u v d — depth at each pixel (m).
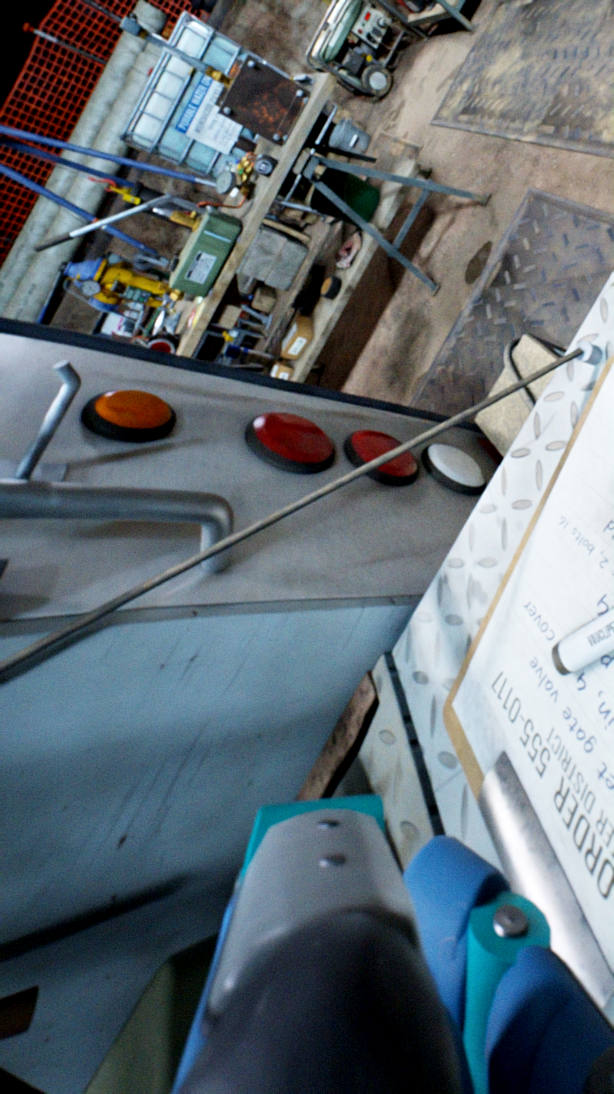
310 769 0.467
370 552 0.501
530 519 0.397
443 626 0.421
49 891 0.369
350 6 3.774
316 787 0.458
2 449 0.402
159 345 1.872
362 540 0.510
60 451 0.425
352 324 2.843
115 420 0.469
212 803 0.420
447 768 0.370
